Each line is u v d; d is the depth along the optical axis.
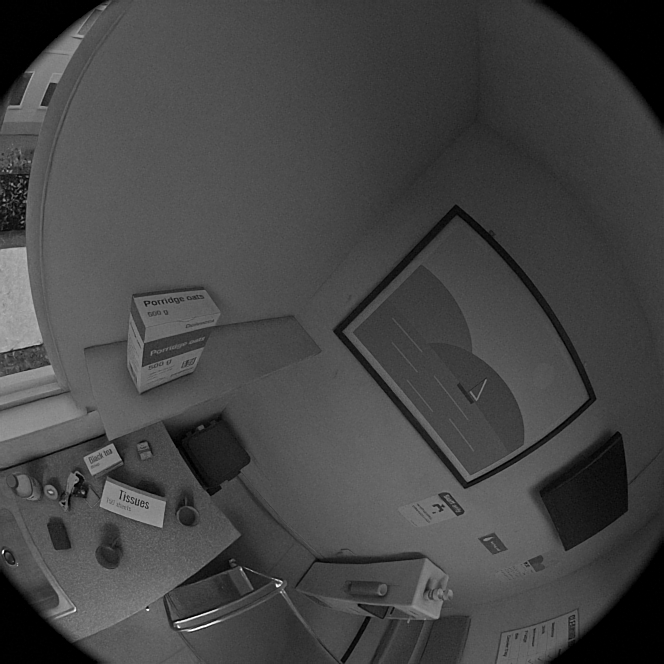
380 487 0.872
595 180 0.186
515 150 0.397
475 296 0.590
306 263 0.662
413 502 0.794
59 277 0.161
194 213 0.286
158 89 0.093
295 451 1.101
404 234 0.682
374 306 0.768
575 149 0.180
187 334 0.320
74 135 0.062
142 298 0.250
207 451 0.988
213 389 0.452
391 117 0.322
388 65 0.188
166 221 0.259
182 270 0.361
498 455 0.584
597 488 0.257
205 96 0.138
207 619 0.266
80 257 0.177
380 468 0.859
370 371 0.799
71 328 0.226
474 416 0.631
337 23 0.092
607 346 0.333
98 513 0.296
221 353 0.539
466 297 0.606
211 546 0.479
